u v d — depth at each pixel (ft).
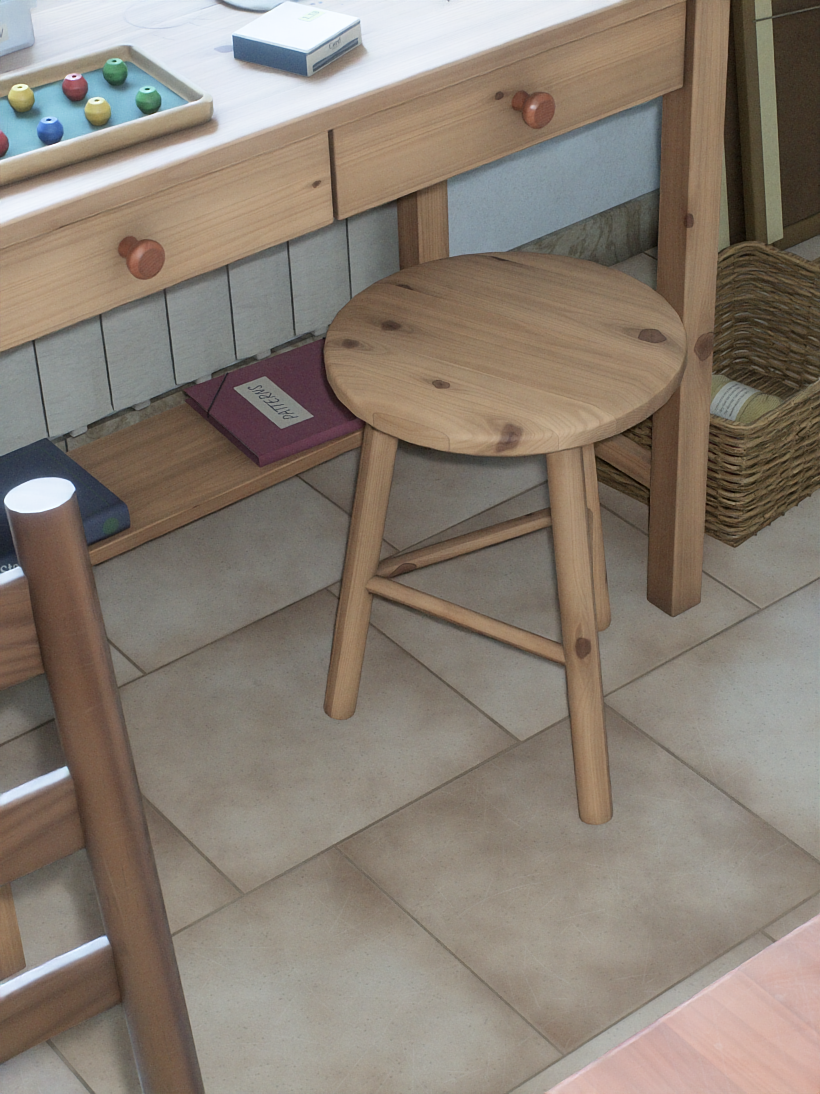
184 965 6.545
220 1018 6.374
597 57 6.356
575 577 6.481
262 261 8.064
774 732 7.280
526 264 6.814
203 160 5.533
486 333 6.493
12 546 7.092
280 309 8.227
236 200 5.782
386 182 6.075
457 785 7.129
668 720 7.346
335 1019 6.356
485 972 6.478
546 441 6.093
